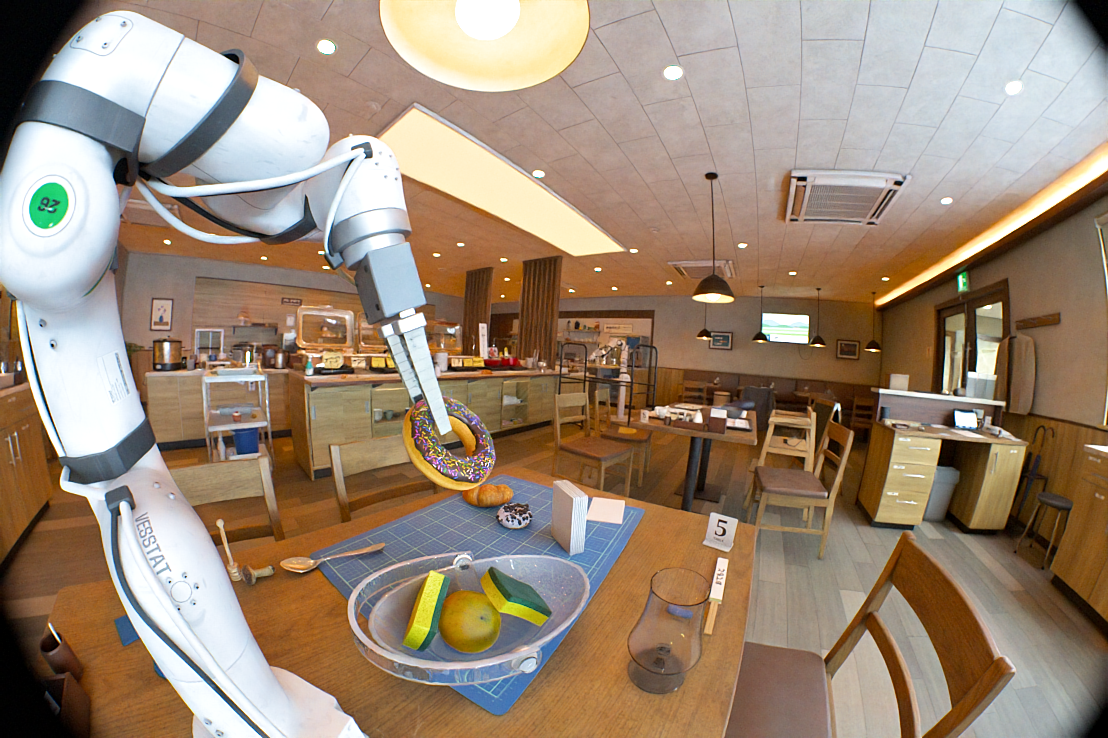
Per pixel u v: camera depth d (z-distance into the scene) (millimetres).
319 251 3965
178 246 2440
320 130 144
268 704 94
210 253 3066
